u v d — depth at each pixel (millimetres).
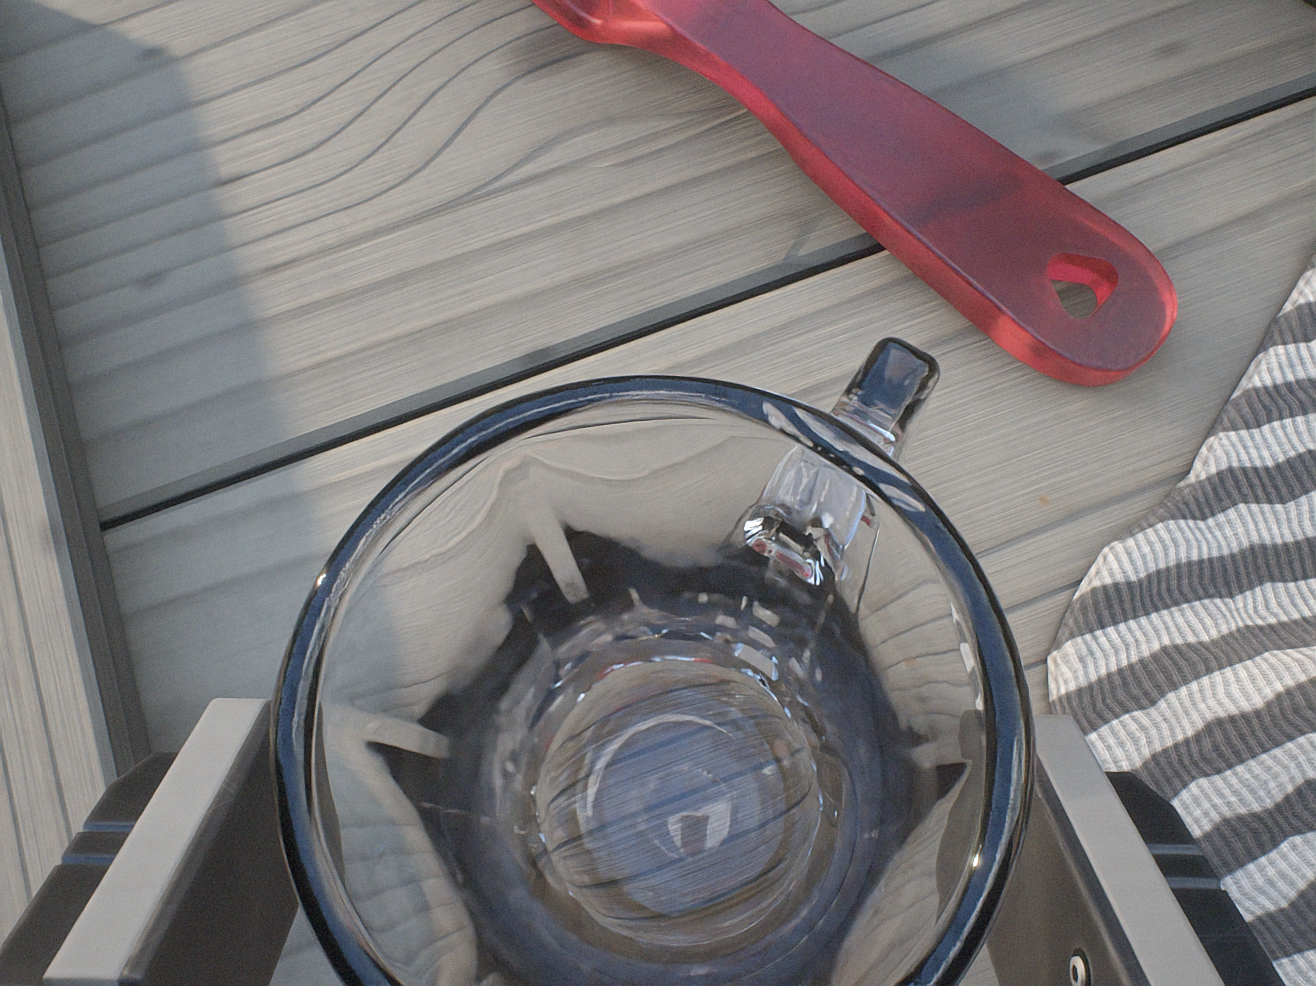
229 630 219
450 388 231
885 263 232
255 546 223
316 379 233
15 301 224
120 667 212
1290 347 217
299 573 221
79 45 262
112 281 243
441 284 237
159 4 263
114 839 99
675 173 242
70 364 238
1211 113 238
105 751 196
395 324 235
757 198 239
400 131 249
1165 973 82
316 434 230
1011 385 223
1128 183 234
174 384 235
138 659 218
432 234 241
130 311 240
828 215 236
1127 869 92
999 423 221
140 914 86
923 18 249
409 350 234
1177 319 225
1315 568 204
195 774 101
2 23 265
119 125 254
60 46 262
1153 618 203
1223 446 212
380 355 234
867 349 227
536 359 232
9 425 214
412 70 254
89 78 259
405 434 228
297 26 259
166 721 214
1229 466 211
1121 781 108
